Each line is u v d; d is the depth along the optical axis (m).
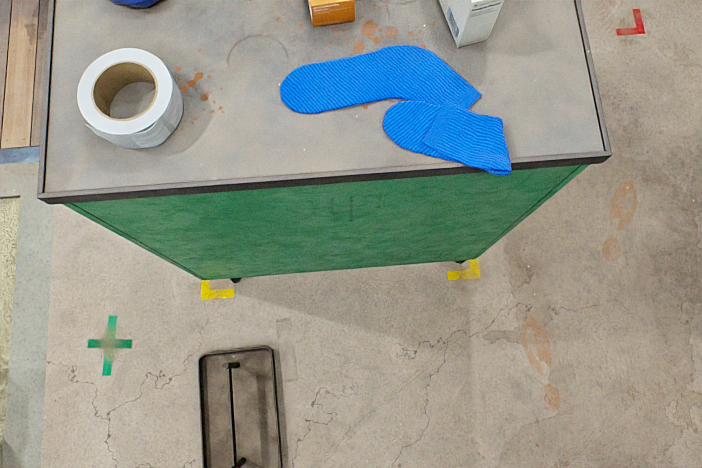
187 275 1.516
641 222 1.552
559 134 0.702
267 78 0.721
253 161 0.693
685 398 1.438
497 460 1.402
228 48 0.732
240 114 0.709
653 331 1.479
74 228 1.548
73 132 0.703
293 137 0.701
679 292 1.504
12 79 1.659
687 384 1.446
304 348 1.469
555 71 0.723
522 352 1.466
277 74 0.722
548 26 0.739
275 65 0.726
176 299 1.500
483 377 1.451
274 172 0.690
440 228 1.040
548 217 1.555
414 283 1.511
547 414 1.429
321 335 1.477
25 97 1.645
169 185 0.682
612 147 1.606
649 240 1.539
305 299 1.500
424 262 1.404
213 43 0.733
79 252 1.532
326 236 1.030
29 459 1.403
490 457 1.404
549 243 1.537
